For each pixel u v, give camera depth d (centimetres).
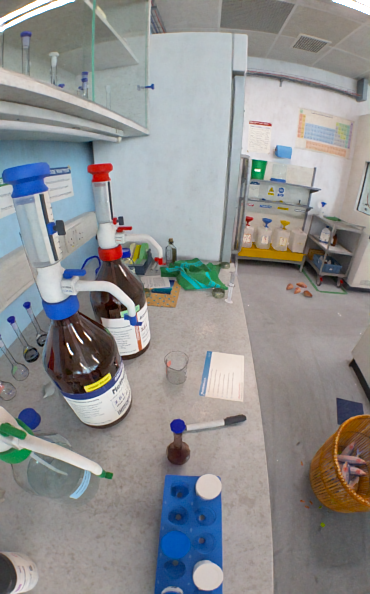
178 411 45.3
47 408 43.1
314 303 238.0
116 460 35.4
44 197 21.0
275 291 258.5
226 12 99.2
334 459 68.7
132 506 28.4
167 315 73.9
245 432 40.9
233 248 329.6
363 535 57.9
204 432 41.2
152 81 67.7
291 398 138.6
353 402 129.7
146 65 60.5
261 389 146.4
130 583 17.3
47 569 16.6
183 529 21.8
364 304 237.4
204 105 72.6
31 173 18.1
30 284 61.4
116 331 50.5
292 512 77.8
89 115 39.3
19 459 17.3
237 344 62.9
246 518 26.7
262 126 226.9
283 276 292.5
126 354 55.4
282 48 144.1
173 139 82.1
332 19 76.6
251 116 221.5
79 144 82.4
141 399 47.6
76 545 21.3
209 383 51.7
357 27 74.1
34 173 18.3
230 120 76.4
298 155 241.1
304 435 114.8
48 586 14.1
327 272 264.7
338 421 119.3
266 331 198.5
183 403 47.0
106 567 19.1
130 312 28.8
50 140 62.6
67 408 43.9
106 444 38.0
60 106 29.4
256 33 125.3
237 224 304.4
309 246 312.0
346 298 248.5
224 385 51.1
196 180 91.8
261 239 289.1
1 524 20.6
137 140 83.2
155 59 61.7
